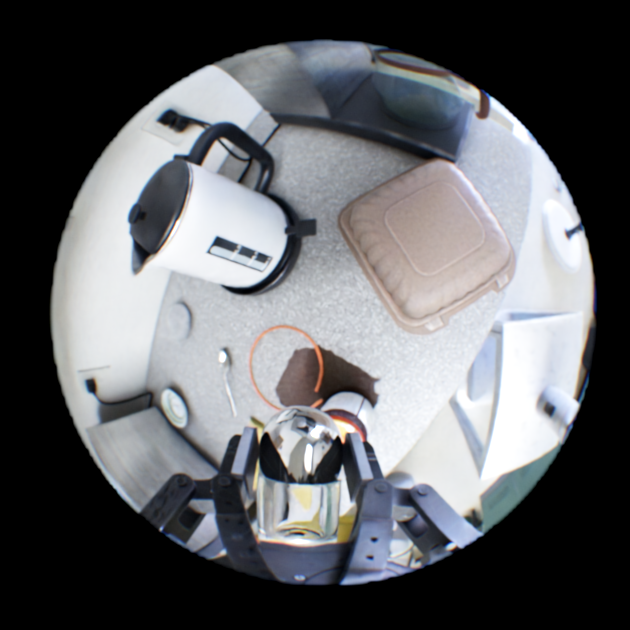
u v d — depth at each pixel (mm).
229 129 201
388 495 74
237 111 355
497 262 225
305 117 319
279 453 101
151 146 250
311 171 365
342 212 314
